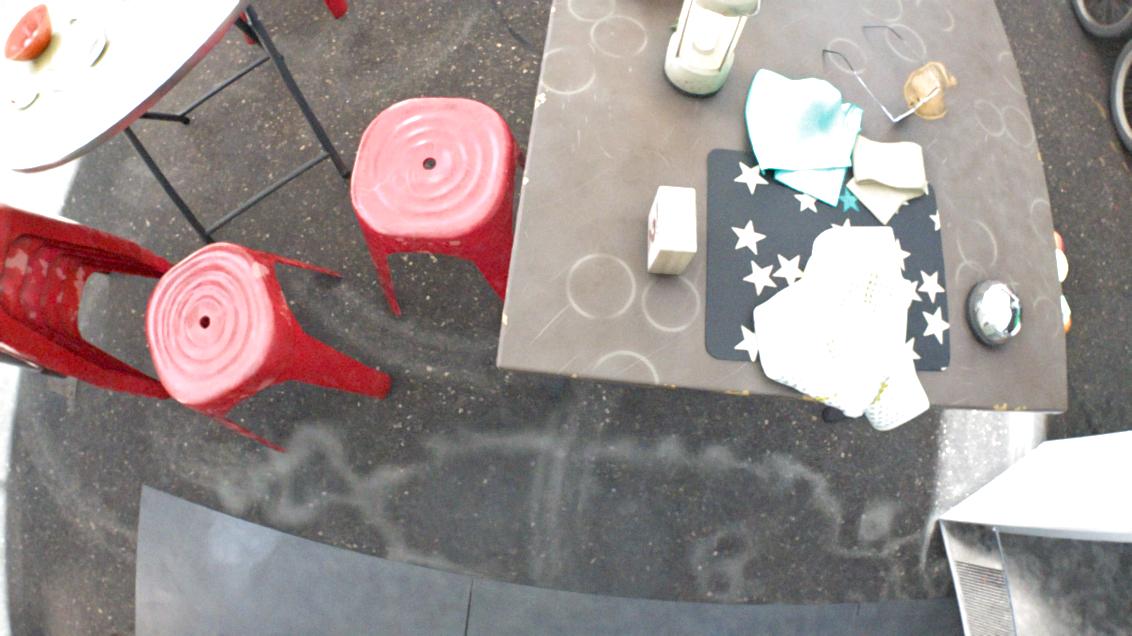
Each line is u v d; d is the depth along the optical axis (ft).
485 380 4.368
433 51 5.088
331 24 5.200
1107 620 2.041
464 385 4.358
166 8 2.403
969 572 3.620
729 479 4.187
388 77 5.021
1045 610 2.678
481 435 4.269
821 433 4.264
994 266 2.059
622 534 4.087
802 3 2.366
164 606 3.826
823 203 2.107
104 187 4.796
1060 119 5.074
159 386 4.087
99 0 2.466
